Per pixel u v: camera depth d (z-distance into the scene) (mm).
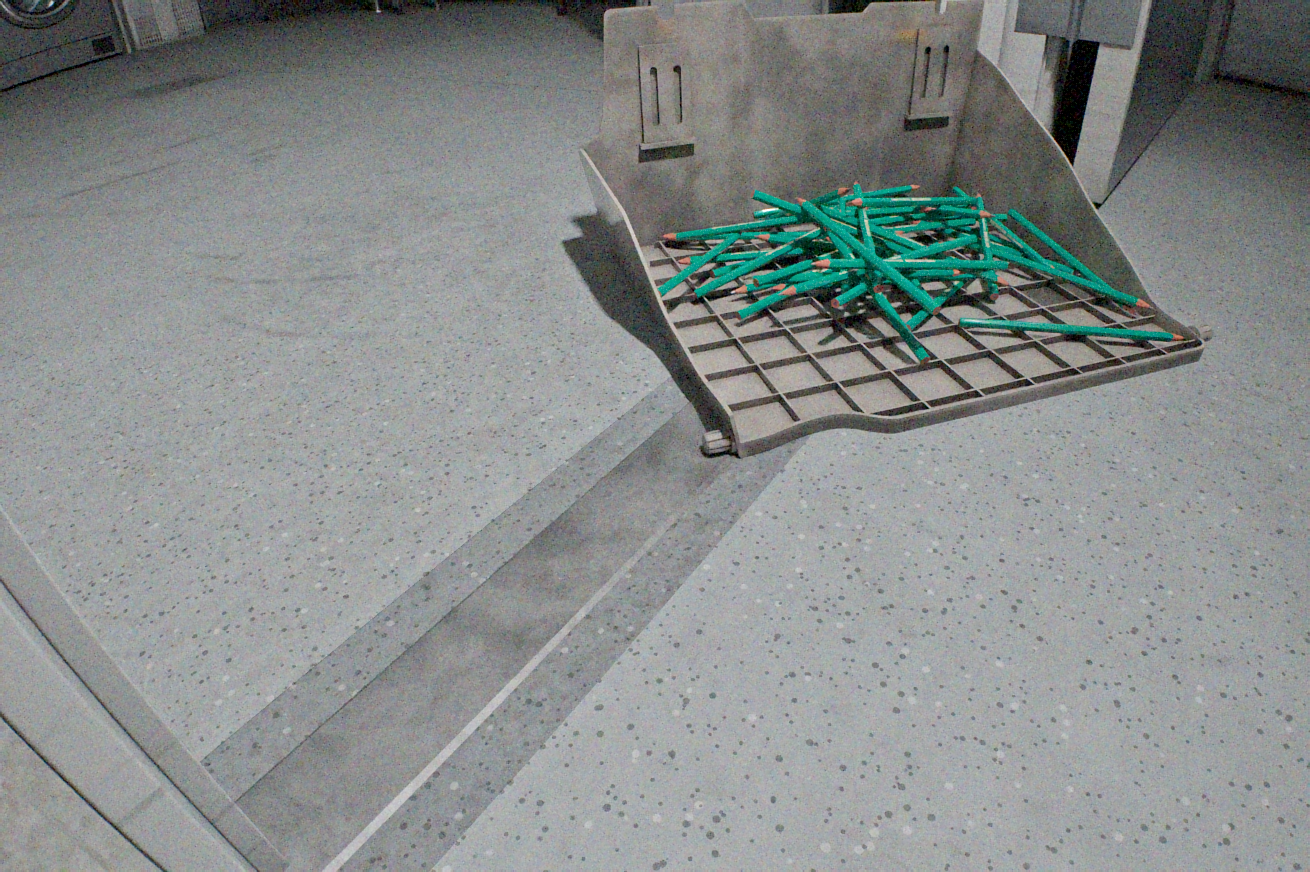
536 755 302
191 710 322
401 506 433
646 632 351
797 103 690
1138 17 659
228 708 323
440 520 422
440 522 421
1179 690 308
